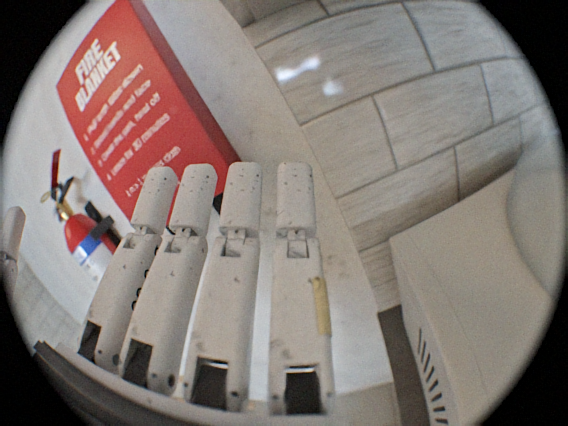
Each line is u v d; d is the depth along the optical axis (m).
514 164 0.207
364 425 0.649
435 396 0.119
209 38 0.170
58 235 0.343
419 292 0.152
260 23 0.158
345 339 0.475
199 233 0.075
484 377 0.060
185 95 0.172
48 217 0.314
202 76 0.195
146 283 0.052
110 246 0.283
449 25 0.125
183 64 0.185
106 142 0.189
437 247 0.174
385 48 0.164
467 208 0.181
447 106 0.187
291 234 0.070
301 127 0.220
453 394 0.069
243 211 0.071
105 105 0.164
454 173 0.233
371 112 0.205
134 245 0.066
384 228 0.283
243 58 0.186
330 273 0.341
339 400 0.853
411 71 0.173
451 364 0.087
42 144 0.214
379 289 0.353
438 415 0.103
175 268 0.057
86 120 0.170
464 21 0.112
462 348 0.091
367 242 0.296
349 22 0.152
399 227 0.282
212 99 0.210
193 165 0.081
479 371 0.067
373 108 0.202
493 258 0.122
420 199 0.257
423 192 0.251
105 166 0.205
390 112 0.203
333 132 0.220
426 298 0.143
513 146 0.192
